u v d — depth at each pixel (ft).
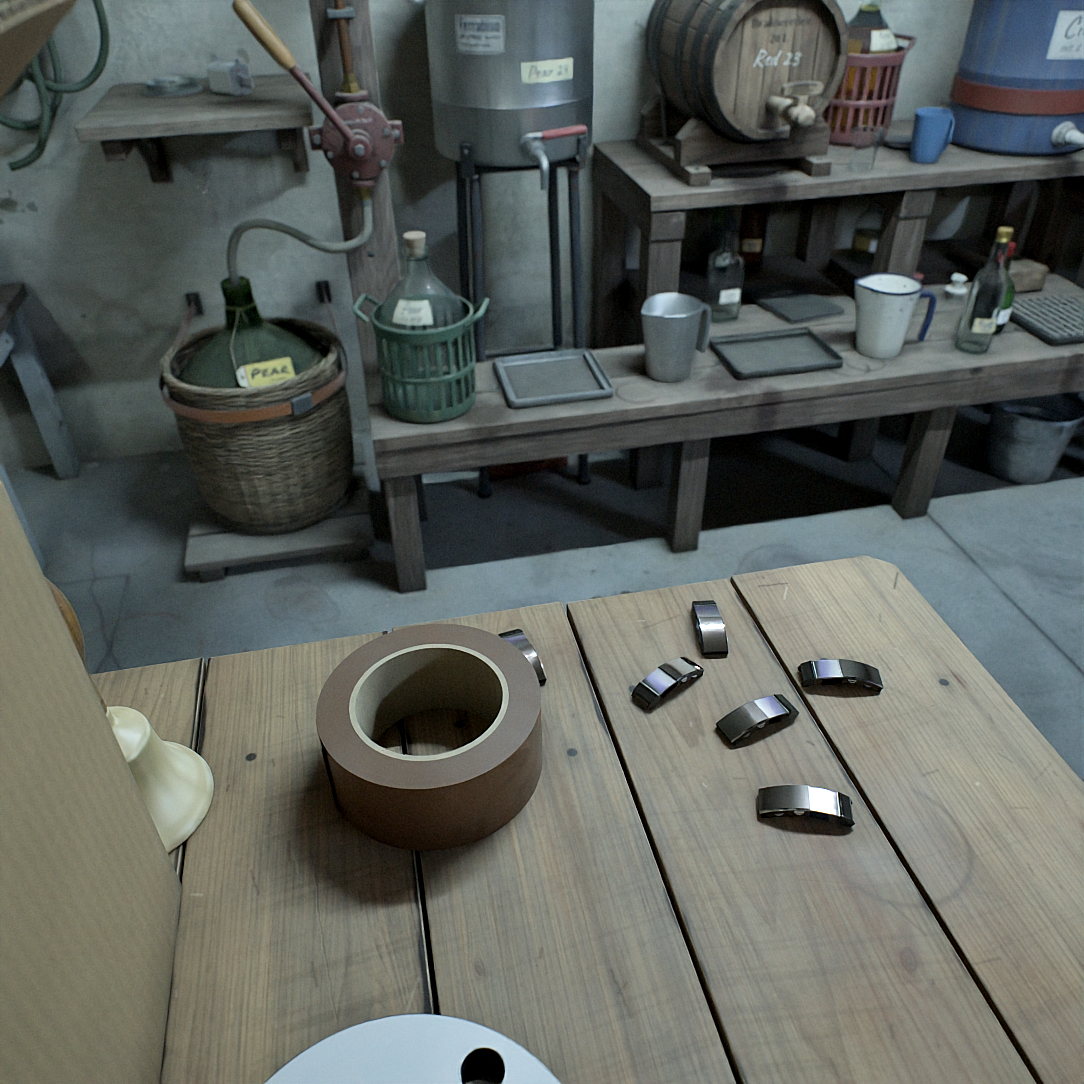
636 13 6.814
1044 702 5.482
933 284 7.435
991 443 7.423
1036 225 8.358
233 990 1.292
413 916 1.379
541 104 5.652
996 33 6.284
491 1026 1.245
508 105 5.625
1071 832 1.475
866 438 7.609
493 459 5.858
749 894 1.397
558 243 7.083
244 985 1.298
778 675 1.773
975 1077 1.181
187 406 6.044
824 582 2.000
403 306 5.354
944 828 1.486
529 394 5.973
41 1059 0.864
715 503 7.258
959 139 6.779
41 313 7.185
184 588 6.519
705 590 1.986
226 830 1.510
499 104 5.626
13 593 0.949
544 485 7.518
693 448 6.205
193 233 7.073
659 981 1.291
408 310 5.343
